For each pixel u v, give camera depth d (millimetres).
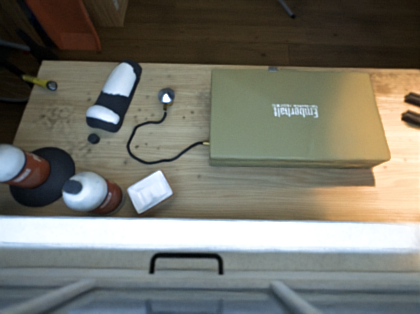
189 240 436
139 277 350
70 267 418
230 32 2114
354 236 444
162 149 726
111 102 720
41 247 427
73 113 766
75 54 1989
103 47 2022
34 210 652
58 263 418
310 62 2006
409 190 693
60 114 764
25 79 791
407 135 760
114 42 2045
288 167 696
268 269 421
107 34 2077
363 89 697
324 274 394
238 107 666
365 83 705
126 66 775
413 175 710
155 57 1993
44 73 822
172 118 766
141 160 701
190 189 682
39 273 365
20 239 431
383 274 402
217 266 421
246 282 343
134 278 349
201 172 701
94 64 841
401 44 2101
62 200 663
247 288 341
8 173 532
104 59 1975
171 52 2017
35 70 1920
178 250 429
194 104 787
